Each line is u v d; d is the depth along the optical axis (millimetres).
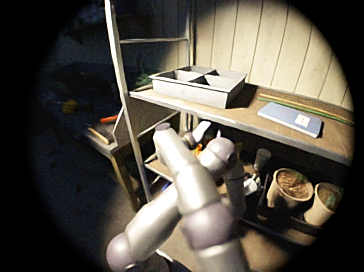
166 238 328
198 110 528
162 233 317
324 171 934
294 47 725
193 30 977
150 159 1021
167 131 411
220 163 384
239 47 883
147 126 1078
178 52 1124
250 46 847
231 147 398
